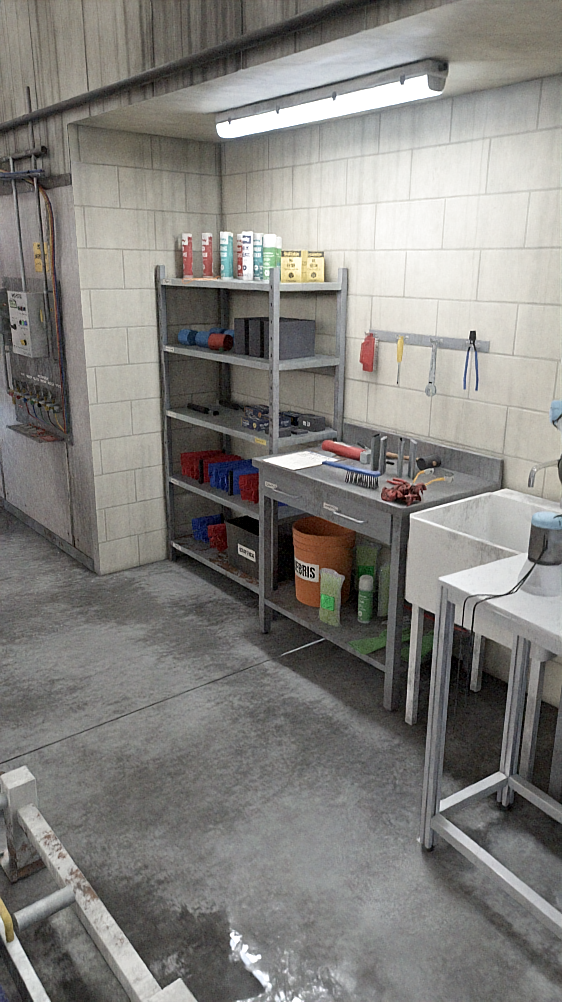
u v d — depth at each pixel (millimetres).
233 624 3893
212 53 2664
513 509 3036
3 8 4085
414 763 2828
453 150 3104
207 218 4358
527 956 2059
